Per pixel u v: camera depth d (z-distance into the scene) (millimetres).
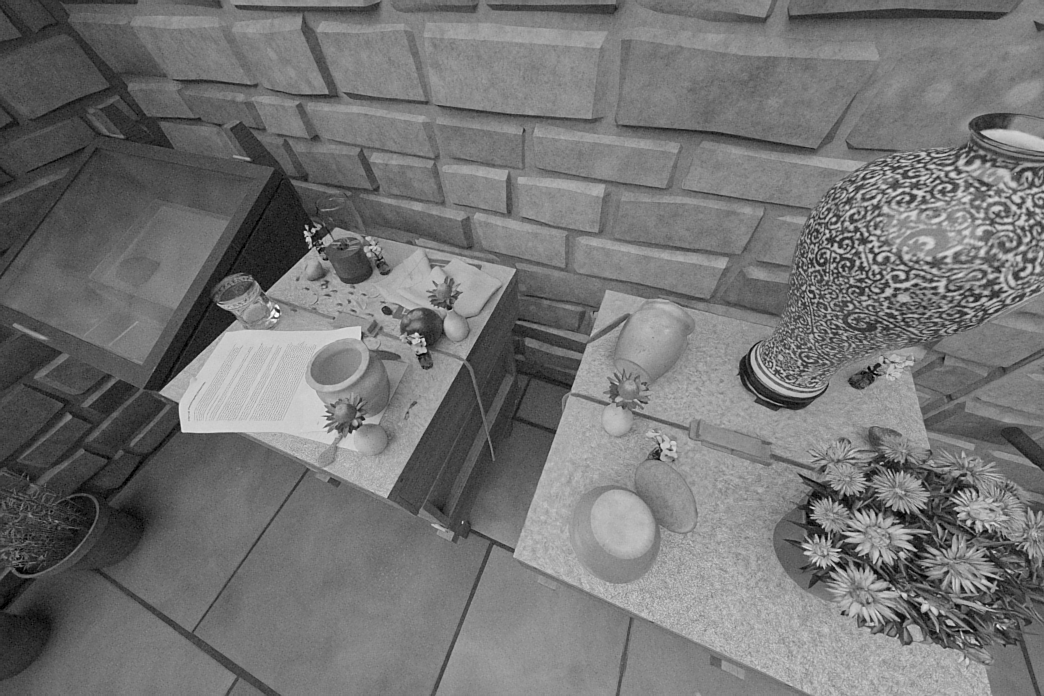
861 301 342
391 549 1250
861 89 549
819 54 524
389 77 797
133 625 1172
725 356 620
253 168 891
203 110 1093
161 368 769
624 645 1063
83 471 1323
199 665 1101
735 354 621
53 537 1146
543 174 857
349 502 1352
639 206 813
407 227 1177
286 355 685
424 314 628
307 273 775
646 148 713
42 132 1043
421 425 583
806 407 557
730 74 574
